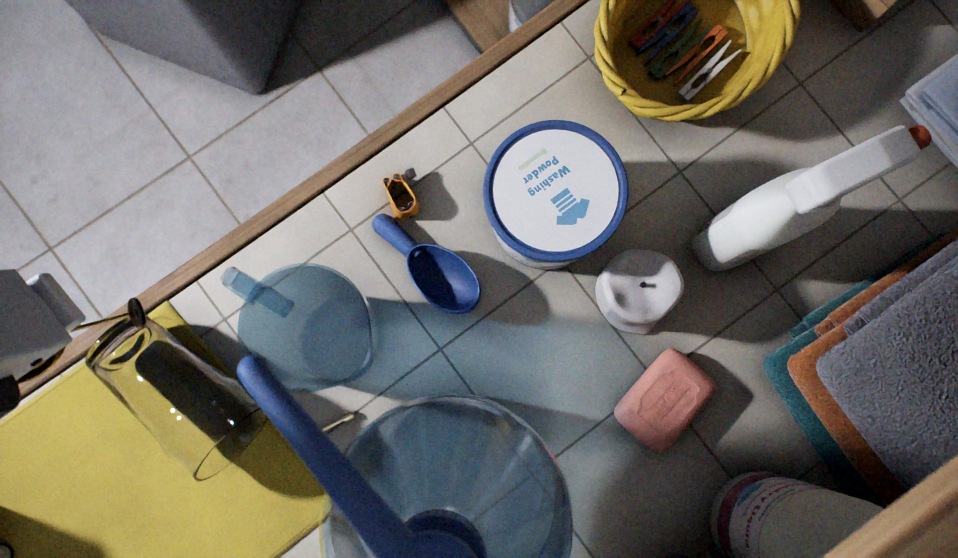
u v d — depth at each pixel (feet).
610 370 2.720
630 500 2.667
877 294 2.499
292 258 2.766
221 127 5.865
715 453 2.687
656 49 2.802
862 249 2.773
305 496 2.663
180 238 5.763
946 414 2.181
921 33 2.867
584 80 2.847
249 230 2.772
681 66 2.813
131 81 5.911
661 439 2.608
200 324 2.737
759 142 2.820
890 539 0.967
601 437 2.692
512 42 2.859
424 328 2.736
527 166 2.434
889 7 2.696
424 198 2.793
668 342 2.732
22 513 2.658
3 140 5.846
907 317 2.211
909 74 2.849
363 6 5.982
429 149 2.815
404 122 2.822
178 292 2.765
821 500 2.053
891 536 0.969
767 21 2.739
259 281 2.756
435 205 2.790
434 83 5.911
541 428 2.695
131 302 1.750
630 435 2.693
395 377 2.715
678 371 2.629
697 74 2.791
